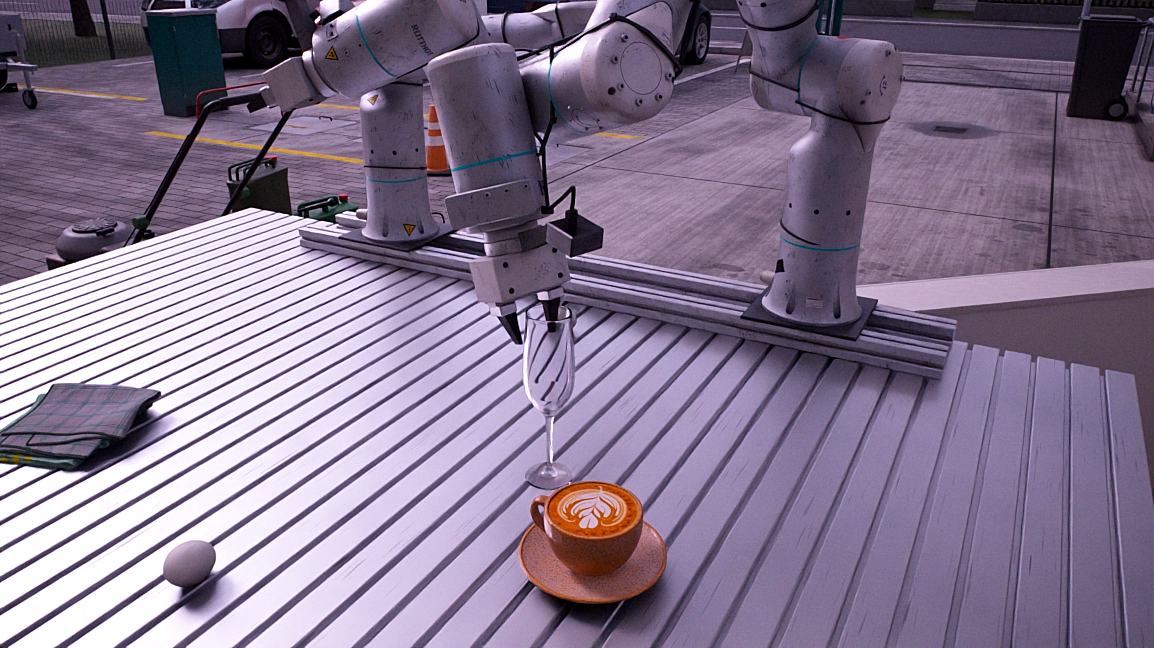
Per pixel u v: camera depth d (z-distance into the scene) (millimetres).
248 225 1973
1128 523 937
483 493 993
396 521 959
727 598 830
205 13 7873
